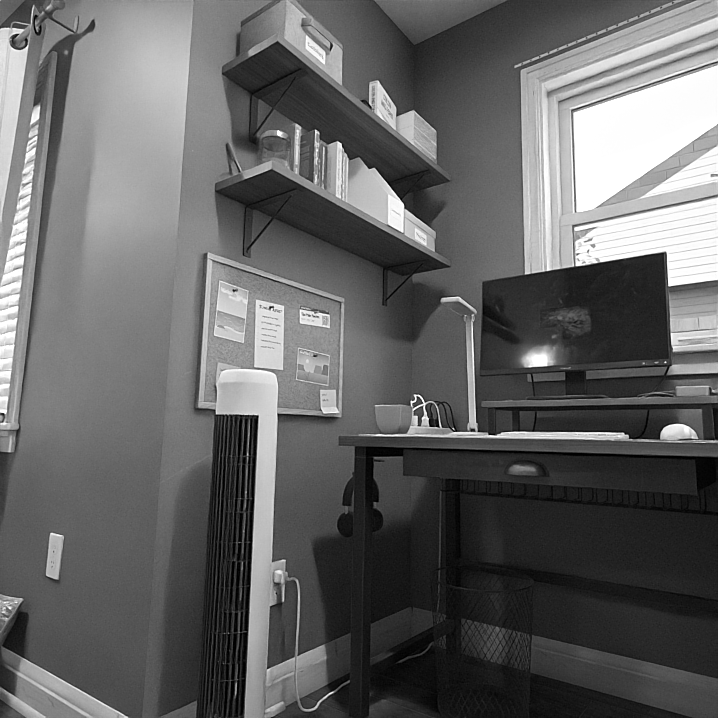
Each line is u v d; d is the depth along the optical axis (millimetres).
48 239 1803
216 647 1113
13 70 1922
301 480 1652
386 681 1687
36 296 1803
